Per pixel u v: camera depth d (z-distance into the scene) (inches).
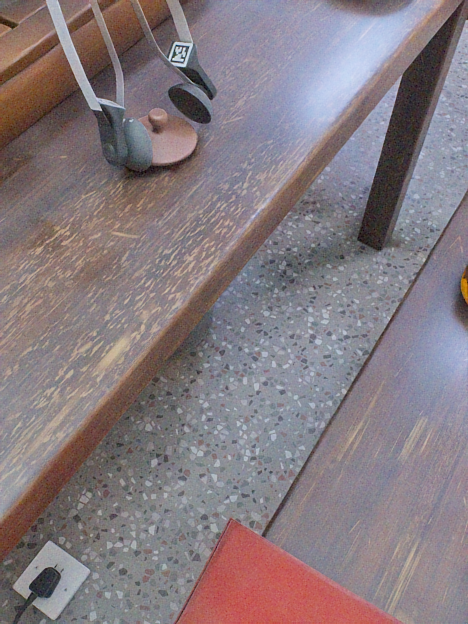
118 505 41.76
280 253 53.71
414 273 52.77
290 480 42.88
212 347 48.52
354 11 24.12
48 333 16.01
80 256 17.39
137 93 21.25
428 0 24.62
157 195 18.69
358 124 22.57
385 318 50.25
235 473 43.09
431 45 38.02
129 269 17.17
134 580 39.23
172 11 18.21
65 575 39.00
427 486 24.81
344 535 23.73
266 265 52.98
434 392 27.08
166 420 45.14
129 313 16.39
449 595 22.64
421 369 27.68
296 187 19.89
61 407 14.90
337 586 21.59
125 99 21.07
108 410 15.52
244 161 19.54
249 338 49.02
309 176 20.51
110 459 43.49
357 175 58.98
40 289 16.76
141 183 18.95
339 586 21.64
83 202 18.49
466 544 23.62
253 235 18.56
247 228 18.13
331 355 48.30
